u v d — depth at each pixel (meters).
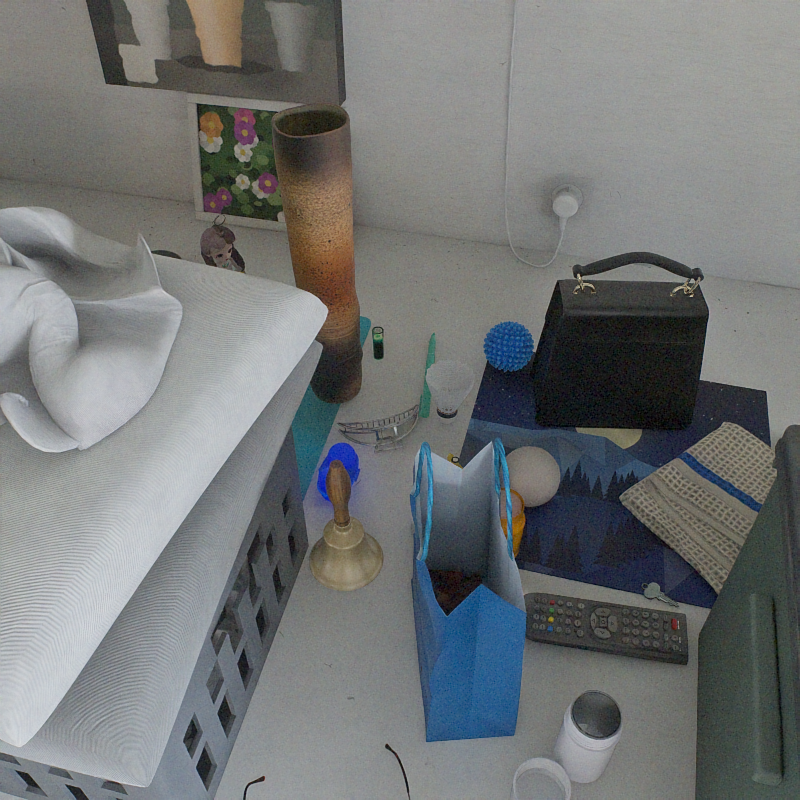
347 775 0.732
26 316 0.552
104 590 0.494
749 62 1.060
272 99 1.240
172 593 0.562
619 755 0.743
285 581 0.839
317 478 0.988
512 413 1.064
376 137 1.281
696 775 0.720
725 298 1.243
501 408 1.070
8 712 0.434
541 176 1.253
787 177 1.151
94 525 0.502
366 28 1.165
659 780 0.726
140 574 0.529
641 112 1.145
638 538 0.918
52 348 0.557
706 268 1.285
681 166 1.183
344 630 0.839
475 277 1.285
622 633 0.814
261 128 1.300
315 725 0.766
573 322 0.937
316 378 1.050
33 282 0.554
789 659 0.536
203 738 0.664
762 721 0.525
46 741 0.498
